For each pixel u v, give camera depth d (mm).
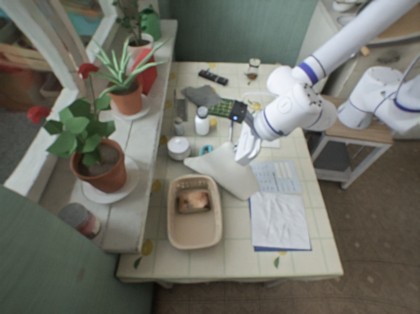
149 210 790
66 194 681
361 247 1487
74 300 481
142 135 820
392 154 1940
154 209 792
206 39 1855
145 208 678
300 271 697
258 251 726
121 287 748
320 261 715
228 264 702
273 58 1999
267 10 1673
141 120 861
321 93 1859
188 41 1866
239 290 1325
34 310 389
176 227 755
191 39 1853
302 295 1319
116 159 634
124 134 820
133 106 828
